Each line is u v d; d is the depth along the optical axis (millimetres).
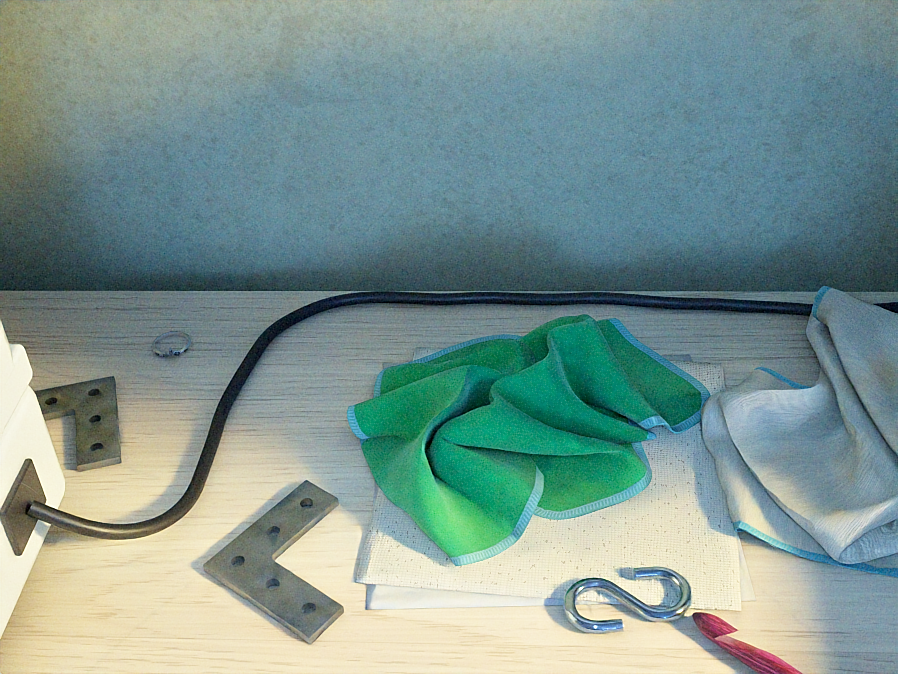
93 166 596
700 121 562
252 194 602
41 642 435
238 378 547
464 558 450
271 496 492
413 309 596
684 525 469
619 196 591
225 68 558
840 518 444
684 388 535
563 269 621
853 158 571
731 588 441
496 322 585
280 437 522
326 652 427
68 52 557
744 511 463
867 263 609
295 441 519
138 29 547
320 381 552
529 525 472
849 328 535
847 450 490
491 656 423
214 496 493
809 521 450
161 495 495
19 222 621
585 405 491
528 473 480
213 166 592
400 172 589
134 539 475
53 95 572
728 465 486
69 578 460
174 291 617
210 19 542
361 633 433
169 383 555
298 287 638
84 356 574
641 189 588
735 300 582
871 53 536
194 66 558
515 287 631
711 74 547
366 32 542
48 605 449
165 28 546
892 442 471
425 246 617
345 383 550
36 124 582
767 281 619
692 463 497
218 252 626
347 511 483
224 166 592
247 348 575
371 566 457
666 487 486
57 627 440
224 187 600
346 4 534
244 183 598
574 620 429
